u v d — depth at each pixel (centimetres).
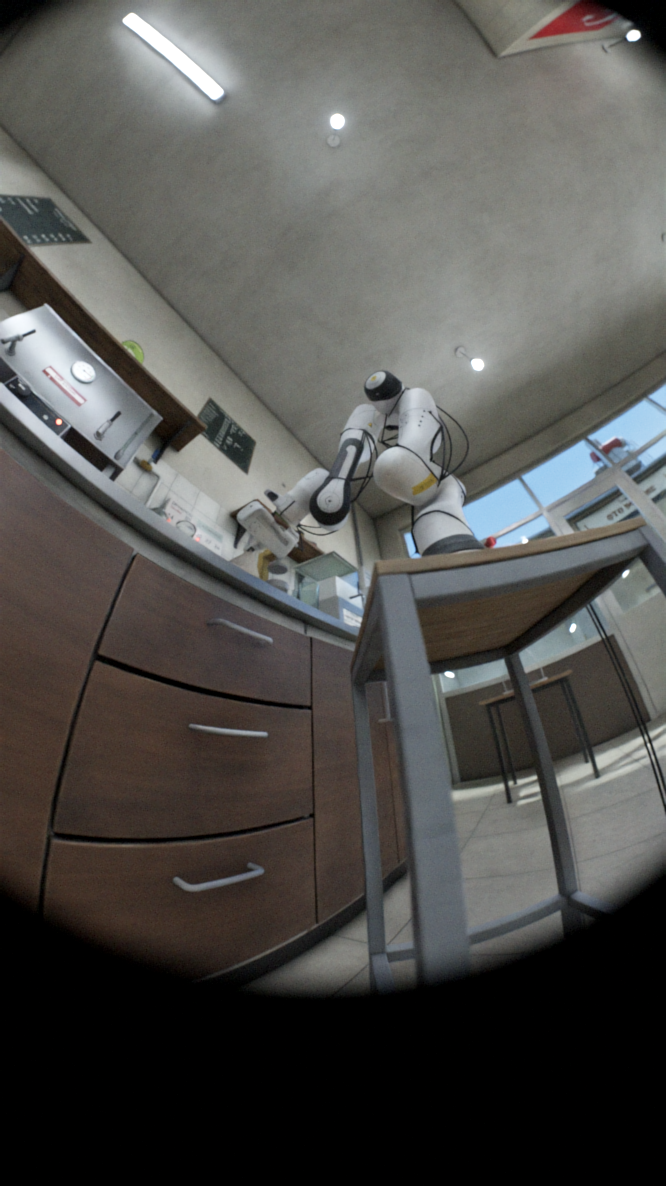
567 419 270.1
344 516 68.4
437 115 111.0
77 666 25.0
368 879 17.9
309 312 212.8
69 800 13.1
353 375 248.2
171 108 101.5
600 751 80.6
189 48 69.6
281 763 38.5
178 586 46.0
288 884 19.3
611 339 210.0
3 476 27.5
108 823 14.0
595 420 243.0
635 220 128.0
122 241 162.2
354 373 247.1
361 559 266.1
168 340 179.1
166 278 186.8
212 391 199.2
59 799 12.3
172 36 59.1
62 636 25.6
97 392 68.4
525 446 290.9
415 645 18.3
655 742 50.7
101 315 130.1
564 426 268.3
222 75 89.7
